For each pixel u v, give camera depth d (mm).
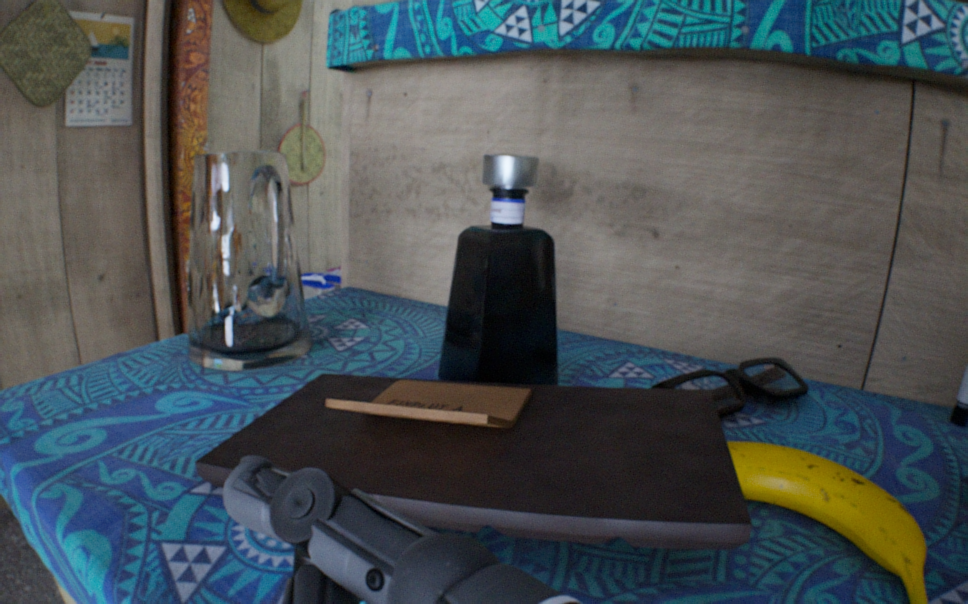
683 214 496
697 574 225
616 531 205
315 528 81
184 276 1569
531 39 476
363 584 74
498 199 374
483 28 495
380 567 73
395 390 341
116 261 1489
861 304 431
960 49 304
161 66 1347
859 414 391
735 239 477
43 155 1203
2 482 280
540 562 233
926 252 392
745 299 484
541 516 212
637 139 500
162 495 252
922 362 411
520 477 241
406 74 605
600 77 502
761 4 373
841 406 407
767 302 475
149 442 300
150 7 1289
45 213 1246
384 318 588
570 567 230
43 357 1304
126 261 1522
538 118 543
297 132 2059
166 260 1510
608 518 205
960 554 215
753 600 205
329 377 381
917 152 378
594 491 225
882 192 402
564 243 561
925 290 398
